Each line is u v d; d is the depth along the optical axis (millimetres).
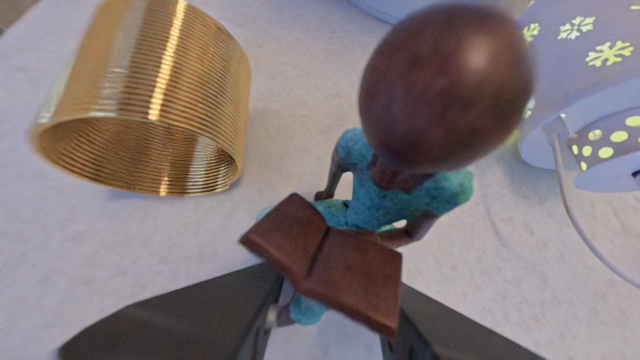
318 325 96
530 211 126
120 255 104
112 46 72
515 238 119
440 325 53
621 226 125
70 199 114
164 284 100
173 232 110
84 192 116
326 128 144
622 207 131
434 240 116
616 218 128
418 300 66
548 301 106
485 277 109
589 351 98
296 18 196
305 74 165
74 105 62
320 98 155
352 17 202
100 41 73
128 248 105
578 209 129
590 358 97
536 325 101
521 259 114
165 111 70
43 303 94
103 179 97
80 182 118
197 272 102
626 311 106
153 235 109
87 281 98
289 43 180
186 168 122
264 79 160
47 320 92
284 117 146
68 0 188
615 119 97
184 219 113
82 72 68
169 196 114
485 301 104
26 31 168
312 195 123
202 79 83
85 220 110
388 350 62
